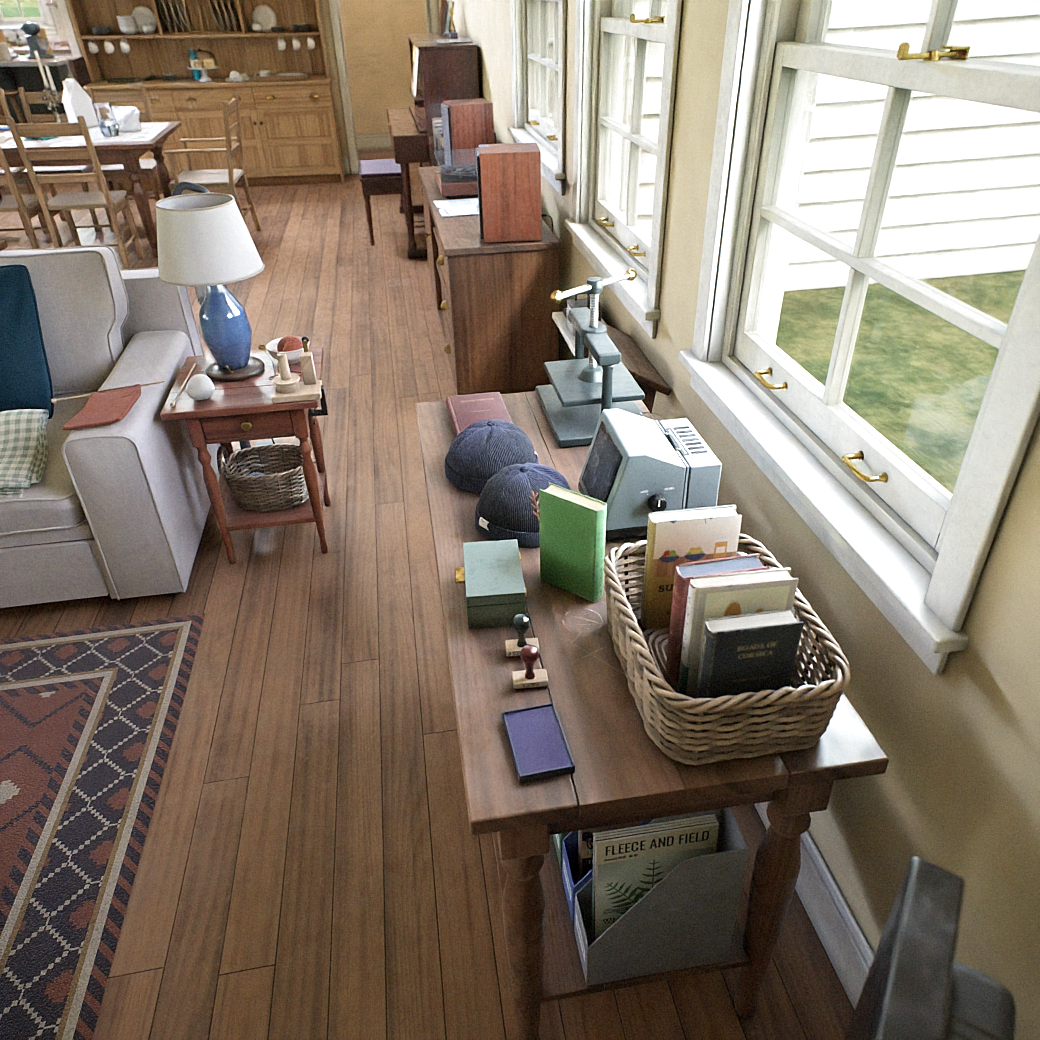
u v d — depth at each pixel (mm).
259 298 5143
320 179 8061
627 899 1383
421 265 5678
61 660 2385
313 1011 1562
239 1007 1573
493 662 1250
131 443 2257
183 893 1770
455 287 3236
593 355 1754
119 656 2391
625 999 1565
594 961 1354
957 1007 663
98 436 2229
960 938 1219
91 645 2435
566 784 1057
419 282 5355
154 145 5519
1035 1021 1085
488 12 4762
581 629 1308
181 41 7625
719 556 1228
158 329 2931
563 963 1424
